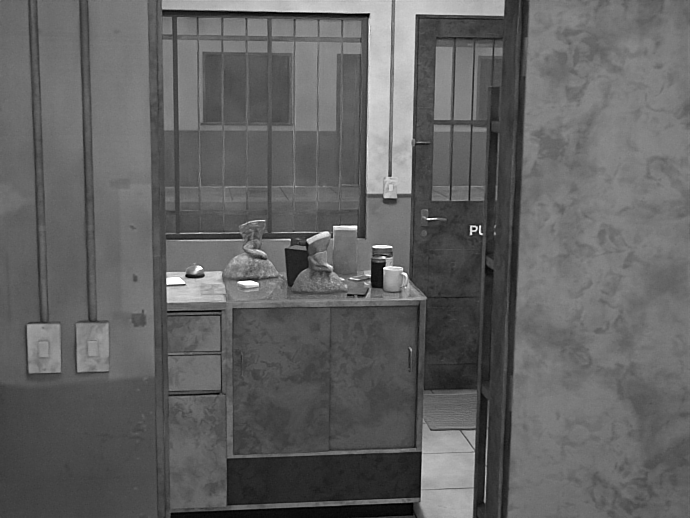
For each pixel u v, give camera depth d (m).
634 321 2.562
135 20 2.411
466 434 5.521
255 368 4.255
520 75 2.586
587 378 2.604
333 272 4.345
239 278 4.604
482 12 5.914
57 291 2.494
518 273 2.588
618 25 2.453
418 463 4.415
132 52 2.422
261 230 4.604
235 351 4.232
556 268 2.571
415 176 6.030
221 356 4.241
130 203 2.480
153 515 2.620
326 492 4.384
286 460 4.337
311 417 4.322
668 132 2.475
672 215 2.506
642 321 2.559
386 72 5.902
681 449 2.596
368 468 4.390
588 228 2.543
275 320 4.232
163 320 2.582
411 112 5.959
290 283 4.470
